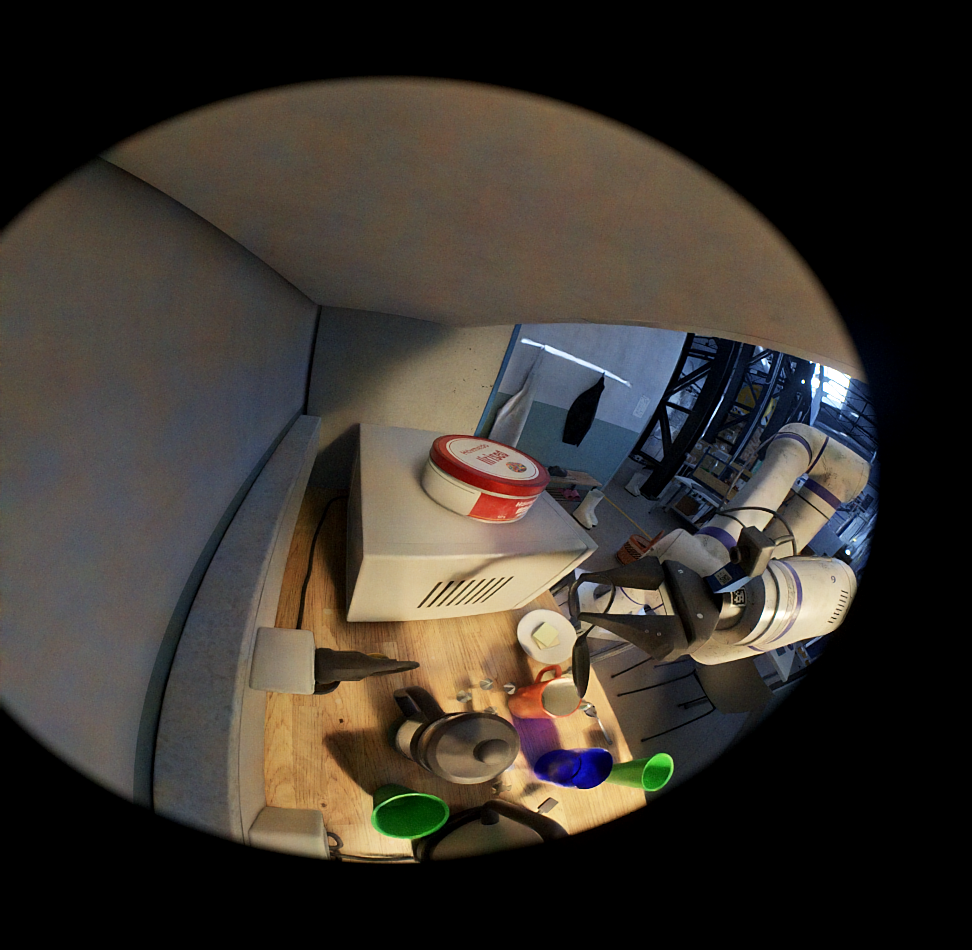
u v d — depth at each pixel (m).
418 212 0.073
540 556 0.303
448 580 0.309
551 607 0.468
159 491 0.133
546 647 0.360
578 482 2.269
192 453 0.172
